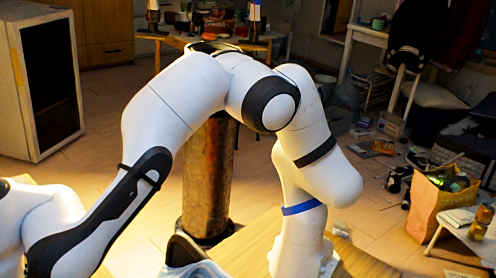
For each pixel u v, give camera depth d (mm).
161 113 641
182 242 801
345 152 3147
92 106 3395
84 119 3175
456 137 2940
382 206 2561
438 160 3040
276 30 5349
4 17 2228
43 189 651
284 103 686
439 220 2038
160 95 645
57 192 661
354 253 1253
